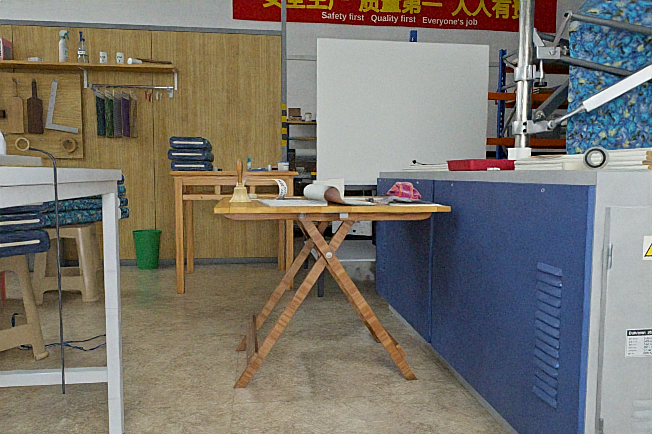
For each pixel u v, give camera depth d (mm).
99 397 1820
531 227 1317
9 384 1453
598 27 2006
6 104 4141
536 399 1299
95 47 4225
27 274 2167
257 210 1682
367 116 3235
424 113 3282
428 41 7130
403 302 2488
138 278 3868
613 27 1926
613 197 1093
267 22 6831
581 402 1128
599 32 2013
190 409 1732
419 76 3258
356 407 1753
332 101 3199
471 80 3304
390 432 1584
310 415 1693
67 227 3143
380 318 2832
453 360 1853
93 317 2823
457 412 1720
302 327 2659
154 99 4318
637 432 1128
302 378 1998
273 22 6841
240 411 1719
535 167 1521
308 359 2202
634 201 1100
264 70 4415
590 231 1097
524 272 1353
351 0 6927
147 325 2680
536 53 2018
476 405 1772
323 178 3231
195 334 2535
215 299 3238
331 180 2270
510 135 5261
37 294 3097
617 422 1119
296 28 6885
